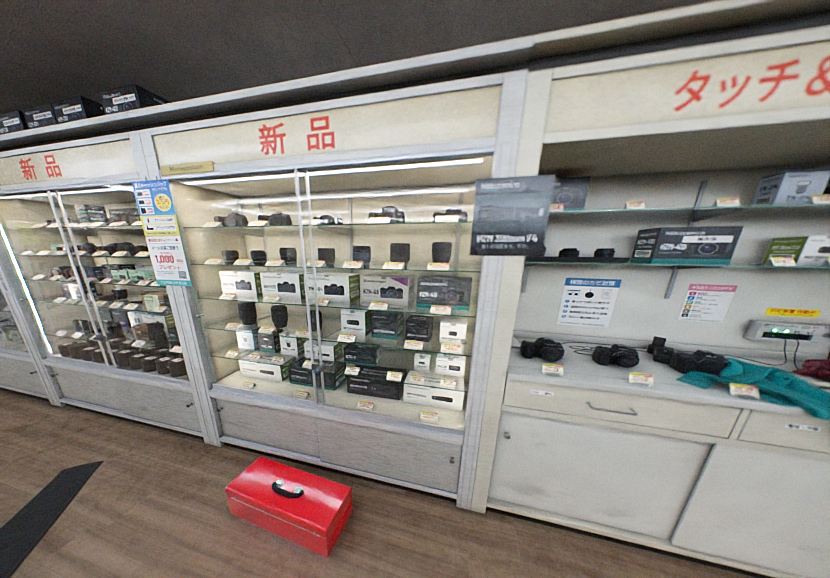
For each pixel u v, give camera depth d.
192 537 1.000
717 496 0.840
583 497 0.984
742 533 0.852
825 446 0.720
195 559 0.929
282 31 0.943
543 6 0.839
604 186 1.029
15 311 1.632
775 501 0.800
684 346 1.096
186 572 0.891
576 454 0.944
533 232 0.759
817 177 0.788
